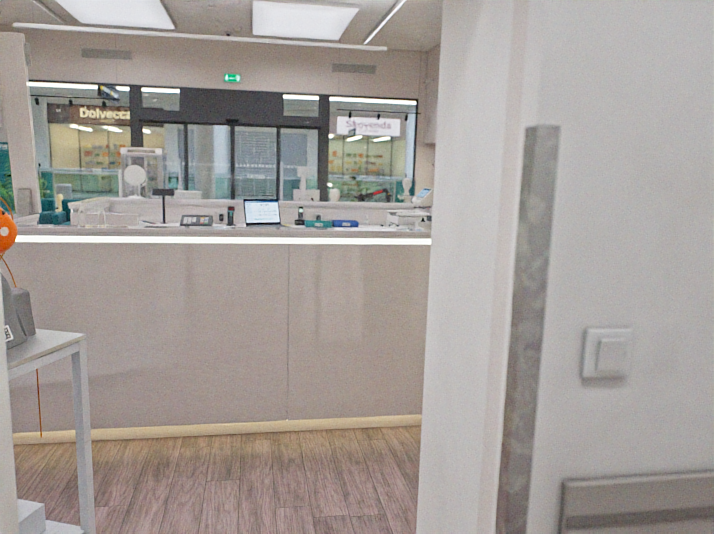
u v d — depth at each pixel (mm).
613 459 1047
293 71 12248
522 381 988
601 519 1040
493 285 1084
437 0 8856
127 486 2597
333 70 12379
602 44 913
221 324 2962
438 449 1404
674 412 1052
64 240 2778
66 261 2785
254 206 5148
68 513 2385
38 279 2778
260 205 5178
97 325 2859
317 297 3022
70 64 11517
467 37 1214
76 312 2832
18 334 1814
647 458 1059
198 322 2940
